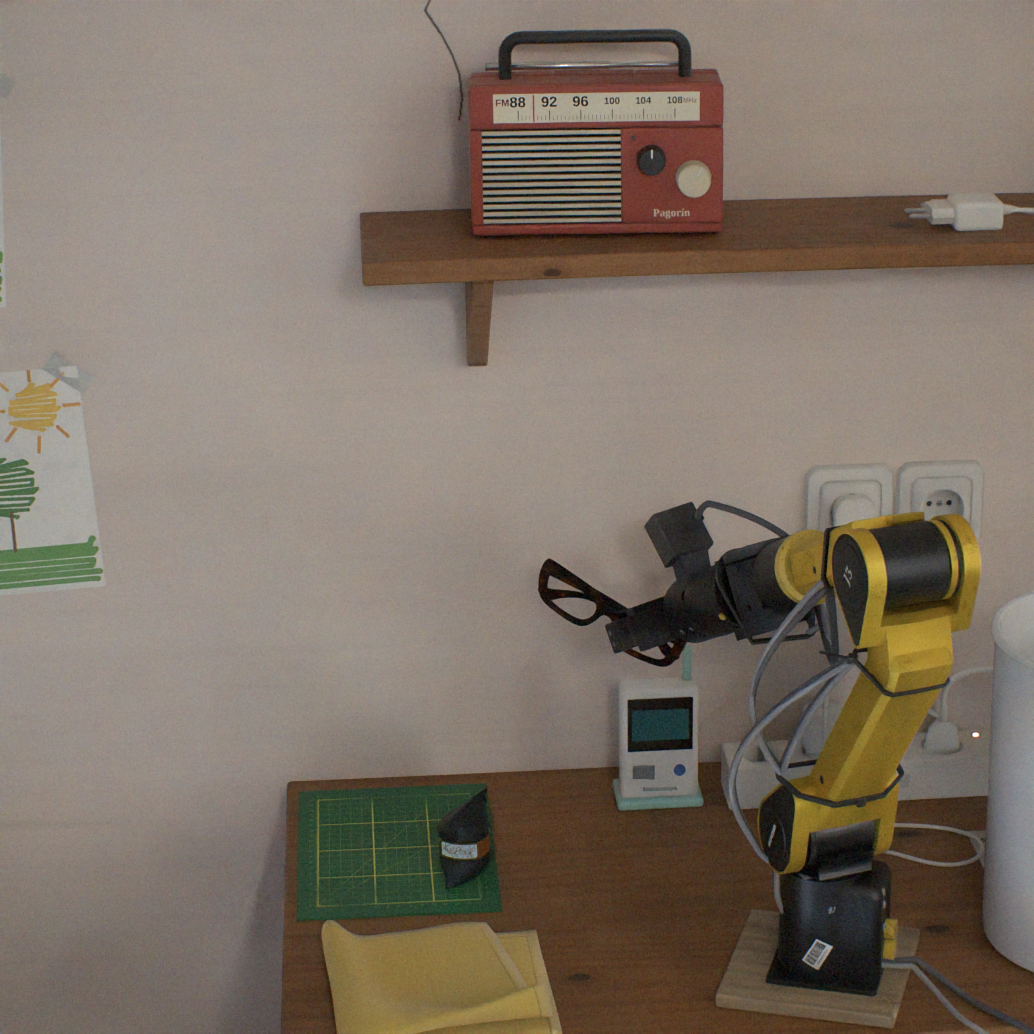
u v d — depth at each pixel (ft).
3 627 7.784
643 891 7.326
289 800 7.896
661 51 7.295
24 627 7.788
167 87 7.239
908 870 7.401
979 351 7.675
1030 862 6.729
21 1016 8.266
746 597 6.780
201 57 7.215
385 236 7.138
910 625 6.051
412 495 7.720
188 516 7.697
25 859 8.066
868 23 7.303
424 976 6.867
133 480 7.646
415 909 7.236
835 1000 6.674
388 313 7.517
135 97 7.243
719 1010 6.722
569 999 6.791
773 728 8.071
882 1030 6.608
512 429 7.667
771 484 7.782
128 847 8.073
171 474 7.647
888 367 7.675
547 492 7.745
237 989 8.279
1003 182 7.495
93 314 7.458
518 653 7.924
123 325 7.476
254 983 8.275
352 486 7.698
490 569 7.820
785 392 7.682
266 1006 8.308
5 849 8.049
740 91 7.351
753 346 7.624
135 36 7.181
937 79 7.373
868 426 7.737
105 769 7.973
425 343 7.556
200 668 7.873
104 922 8.162
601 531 7.800
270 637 7.852
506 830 7.689
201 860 8.105
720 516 7.808
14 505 7.646
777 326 7.607
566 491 7.747
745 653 7.974
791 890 6.716
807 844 6.588
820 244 6.980
